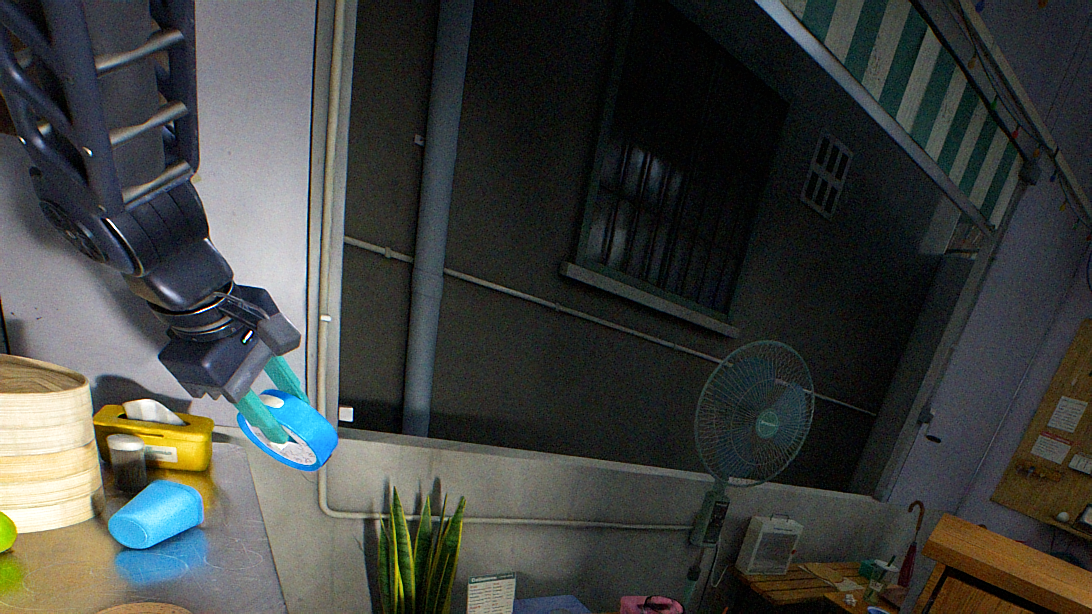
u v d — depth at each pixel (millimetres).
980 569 1072
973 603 1092
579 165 2014
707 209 2400
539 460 1599
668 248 2371
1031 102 2075
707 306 2654
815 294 3039
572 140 1958
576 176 2028
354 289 1795
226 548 740
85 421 664
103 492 727
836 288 3111
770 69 2251
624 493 1846
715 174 2340
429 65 1617
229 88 876
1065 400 3034
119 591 602
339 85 949
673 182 2250
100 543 663
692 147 2214
